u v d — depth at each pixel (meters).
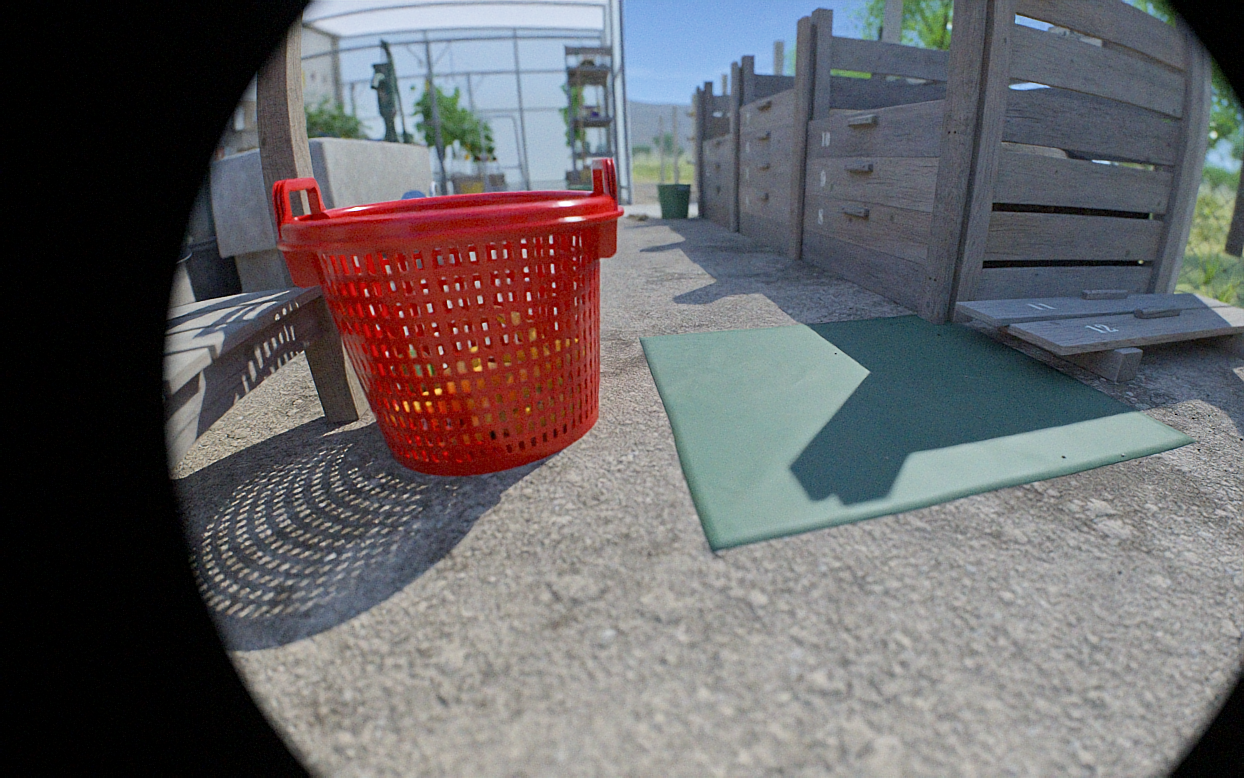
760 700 0.401
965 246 1.313
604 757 0.353
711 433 0.810
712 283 1.840
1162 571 0.517
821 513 0.626
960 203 1.250
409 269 0.541
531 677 0.413
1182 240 1.599
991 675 0.416
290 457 0.717
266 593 0.466
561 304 0.671
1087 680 0.402
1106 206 1.432
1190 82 1.322
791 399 0.932
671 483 0.684
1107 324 1.106
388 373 0.609
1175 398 0.950
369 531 0.574
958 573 0.532
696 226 3.543
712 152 3.635
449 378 0.617
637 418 0.858
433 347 0.592
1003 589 0.508
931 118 1.327
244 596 0.455
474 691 0.396
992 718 0.378
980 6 1.057
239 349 0.544
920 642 0.452
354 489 0.651
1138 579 0.509
